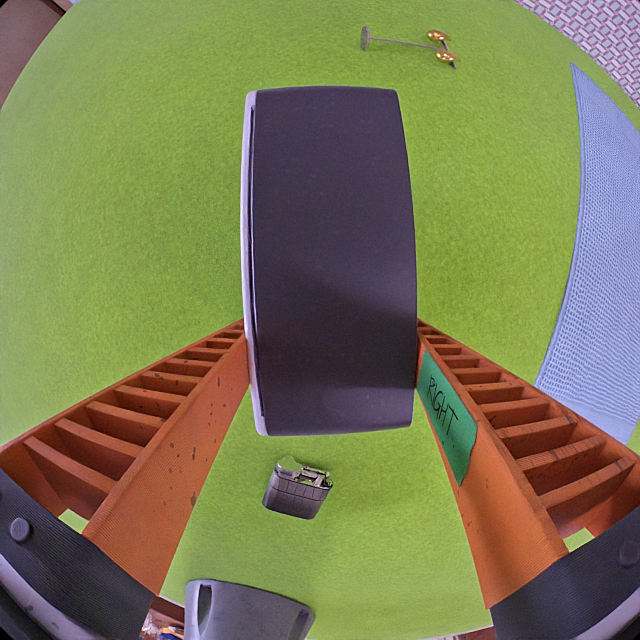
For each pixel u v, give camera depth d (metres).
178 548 0.277
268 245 0.082
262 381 0.087
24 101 0.187
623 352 0.221
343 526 0.257
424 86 0.196
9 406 0.265
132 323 0.233
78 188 0.216
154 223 0.221
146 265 0.226
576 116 0.185
